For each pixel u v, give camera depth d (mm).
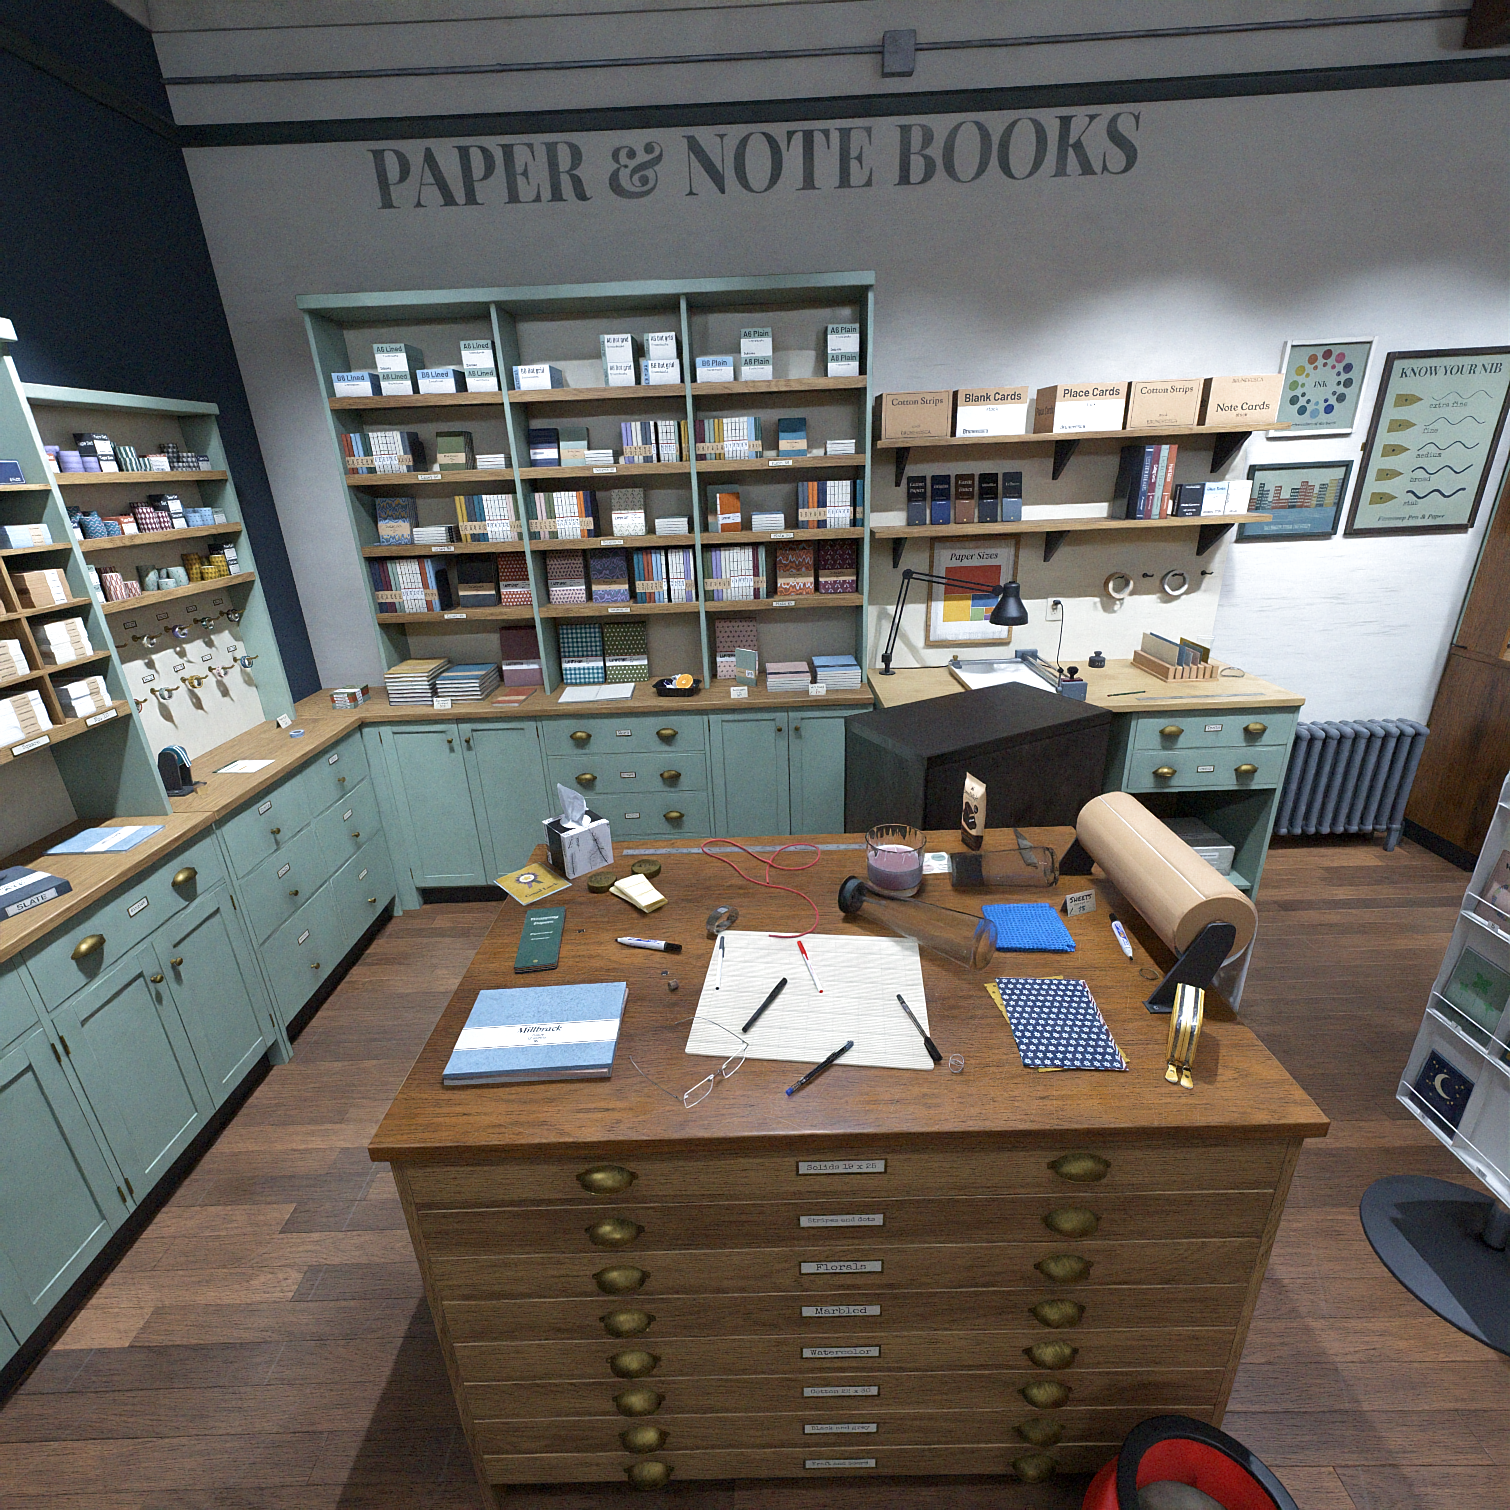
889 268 2795
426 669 3045
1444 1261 1710
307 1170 2080
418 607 3023
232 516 2662
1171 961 1331
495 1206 1095
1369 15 2525
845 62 2581
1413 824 3503
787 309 2819
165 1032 1980
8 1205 1573
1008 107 2613
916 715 2208
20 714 1730
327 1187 2027
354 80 2603
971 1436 1283
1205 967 1202
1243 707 2720
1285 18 2541
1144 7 2530
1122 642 3264
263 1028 2352
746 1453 1302
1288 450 3018
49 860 1907
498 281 2813
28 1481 1465
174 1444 1508
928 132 2649
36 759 2022
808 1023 1214
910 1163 1060
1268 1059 1114
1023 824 2159
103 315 2320
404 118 2617
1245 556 3166
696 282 2566
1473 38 2497
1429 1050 1683
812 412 2944
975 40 2545
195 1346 1673
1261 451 3020
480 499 2874
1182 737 2776
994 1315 1174
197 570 2550
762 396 2924
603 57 2578
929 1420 1268
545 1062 1130
